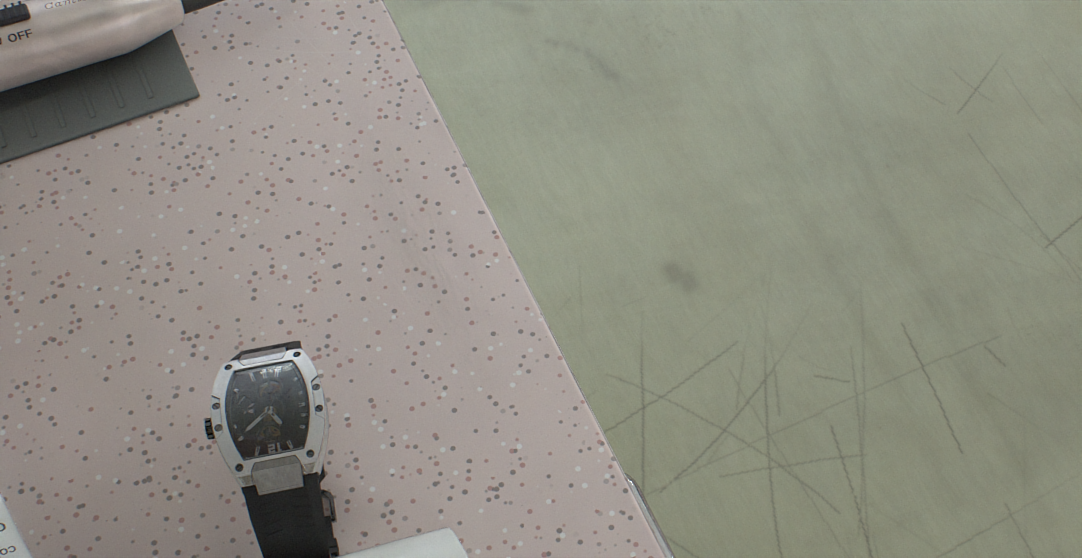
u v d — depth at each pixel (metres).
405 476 0.670
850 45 1.887
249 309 0.706
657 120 1.817
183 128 0.752
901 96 1.853
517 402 0.690
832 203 1.773
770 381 1.658
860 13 1.913
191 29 0.782
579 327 1.678
